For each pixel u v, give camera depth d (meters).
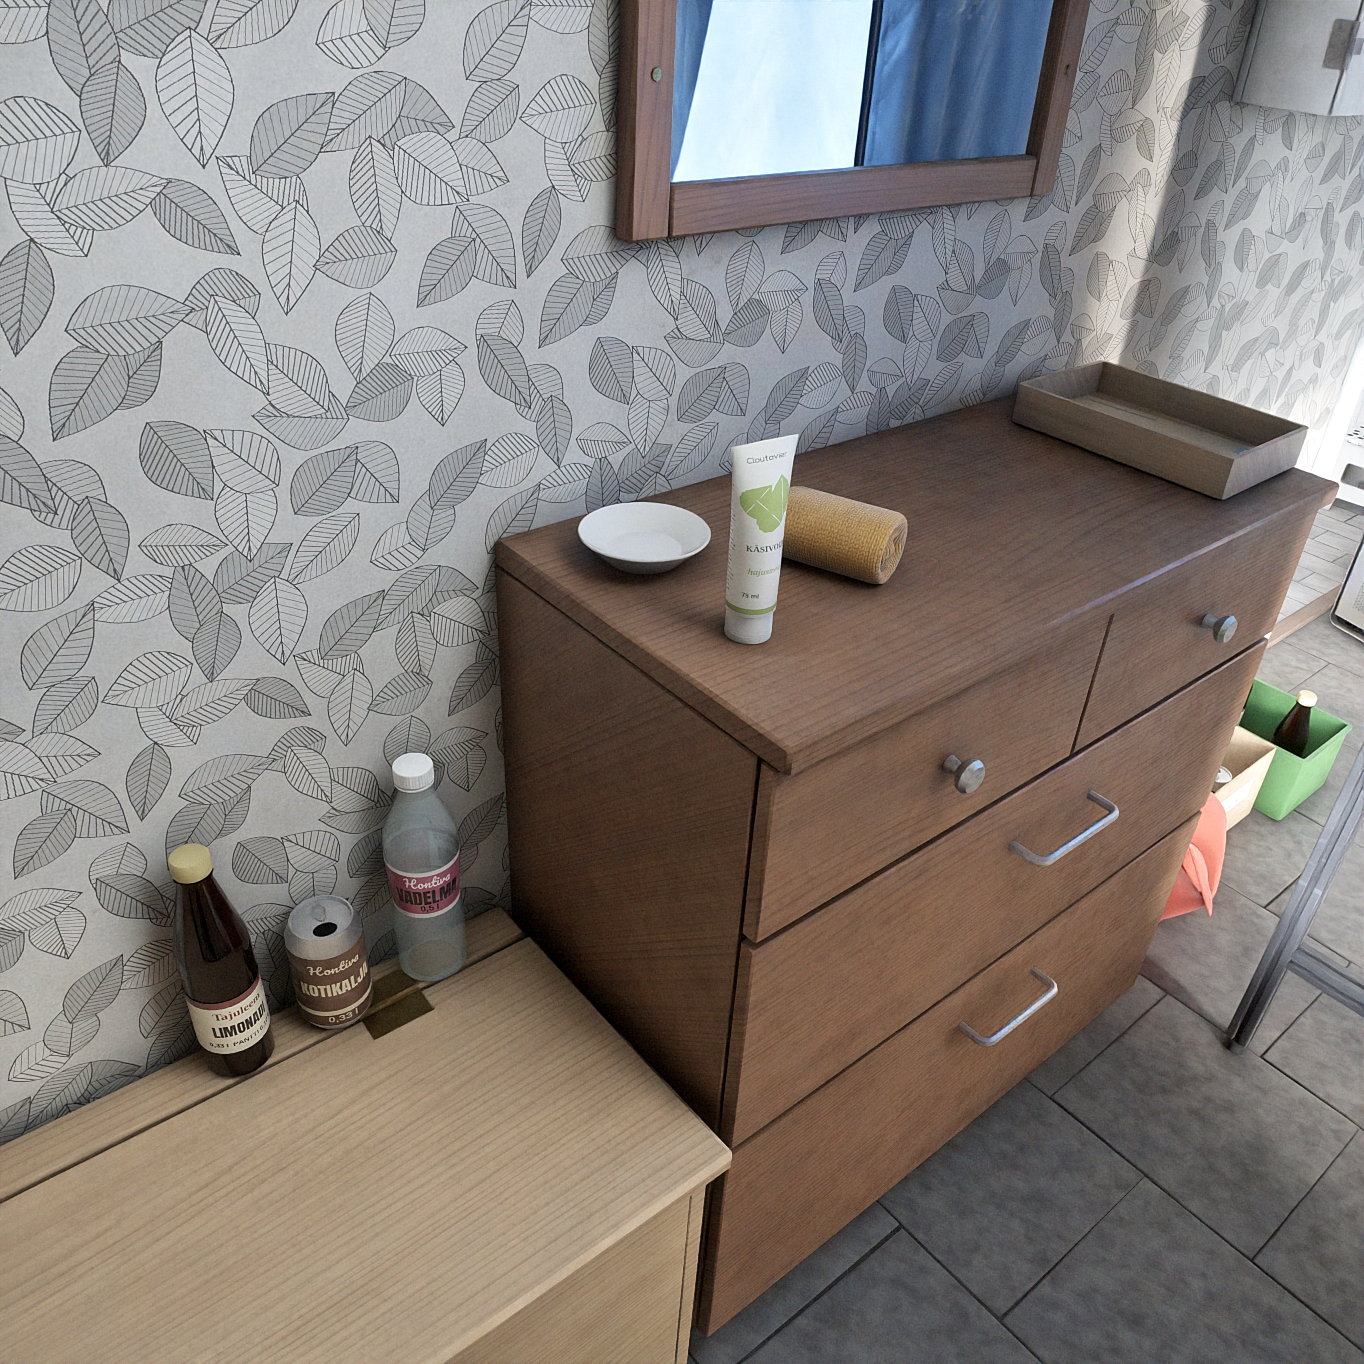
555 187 0.832
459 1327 0.792
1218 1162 1.440
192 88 0.650
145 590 0.774
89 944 0.874
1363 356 1.957
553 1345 0.934
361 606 0.894
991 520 1.028
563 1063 0.988
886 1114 1.179
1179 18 1.212
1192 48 1.252
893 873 0.922
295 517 0.822
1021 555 0.970
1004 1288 1.291
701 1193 0.979
